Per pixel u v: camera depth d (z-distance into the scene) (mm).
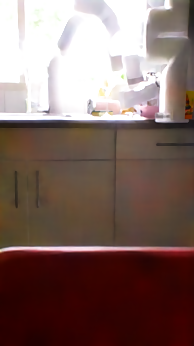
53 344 484
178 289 485
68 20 1922
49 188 1783
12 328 483
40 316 483
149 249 489
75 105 2303
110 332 485
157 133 1806
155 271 484
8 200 1767
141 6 2337
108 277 484
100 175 1804
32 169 1757
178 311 486
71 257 482
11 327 483
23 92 2250
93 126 1720
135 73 1702
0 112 2252
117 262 483
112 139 1782
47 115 1991
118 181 1821
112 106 2102
